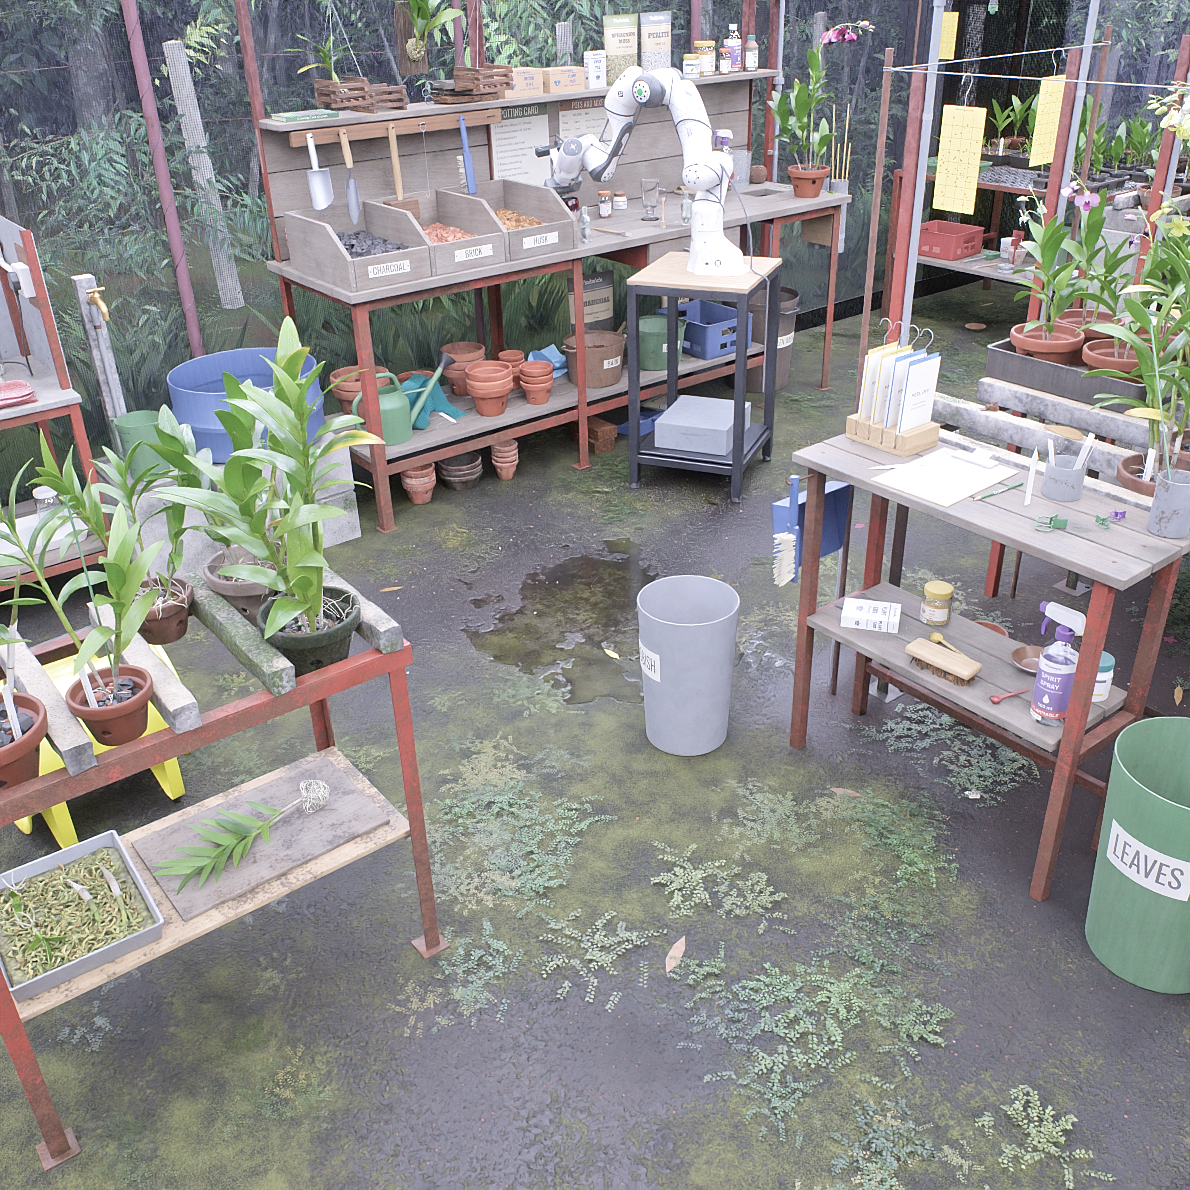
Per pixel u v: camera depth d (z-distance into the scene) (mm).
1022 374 2901
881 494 2403
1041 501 2312
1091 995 2222
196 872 2125
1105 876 2219
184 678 3303
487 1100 2054
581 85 4443
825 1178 1906
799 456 2559
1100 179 5204
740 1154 1949
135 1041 2189
